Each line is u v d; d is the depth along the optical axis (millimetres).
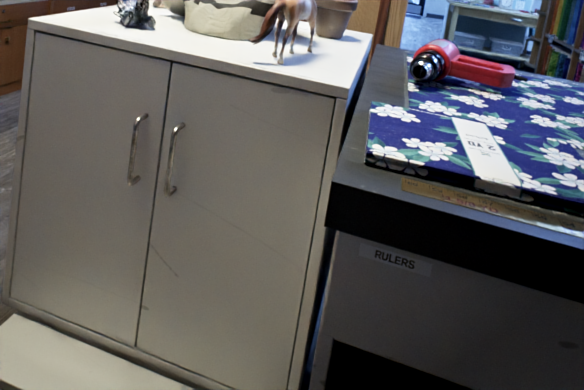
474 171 572
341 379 882
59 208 998
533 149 679
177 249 926
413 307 547
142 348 963
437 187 561
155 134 923
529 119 886
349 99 859
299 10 910
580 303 498
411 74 1013
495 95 1027
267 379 891
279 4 889
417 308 545
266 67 867
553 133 823
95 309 989
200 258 914
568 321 503
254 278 885
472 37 6373
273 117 854
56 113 984
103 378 918
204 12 1088
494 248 497
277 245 868
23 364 923
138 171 939
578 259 476
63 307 1012
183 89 900
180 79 901
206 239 907
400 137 653
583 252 475
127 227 955
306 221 850
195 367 932
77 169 979
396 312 552
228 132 880
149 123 925
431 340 543
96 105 956
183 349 937
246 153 873
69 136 979
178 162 913
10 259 1042
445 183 575
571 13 3656
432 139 661
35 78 993
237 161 879
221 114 882
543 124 867
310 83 830
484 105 937
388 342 557
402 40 7693
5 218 1922
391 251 549
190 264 920
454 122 745
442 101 923
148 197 937
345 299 568
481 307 526
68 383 899
